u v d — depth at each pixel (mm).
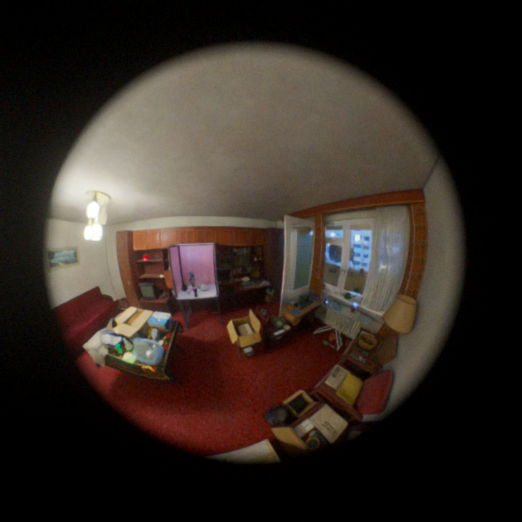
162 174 573
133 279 1271
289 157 588
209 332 1573
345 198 1049
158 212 1541
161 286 2034
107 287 901
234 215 2655
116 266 1259
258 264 2900
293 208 1954
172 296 1956
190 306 2098
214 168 727
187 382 451
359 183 604
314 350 1059
